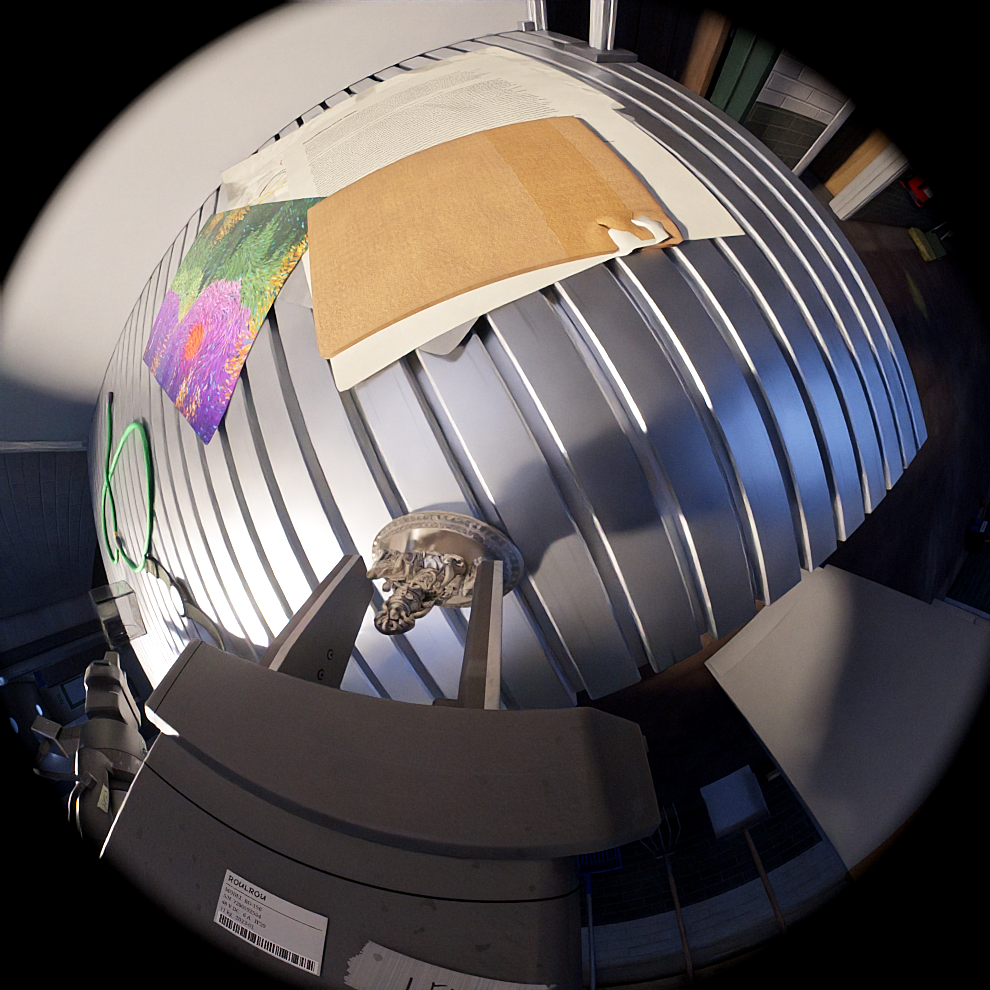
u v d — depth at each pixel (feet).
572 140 0.322
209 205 0.510
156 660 0.796
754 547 0.380
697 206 0.316
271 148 0.432
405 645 0.500
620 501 0.401
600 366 0.425
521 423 0.413
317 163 0.417
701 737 2.828
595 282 0.375
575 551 0.417
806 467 0.339
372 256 0.407
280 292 0.460
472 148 0.354
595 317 0.382
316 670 0.221
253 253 0.465
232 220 0.474
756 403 0.376
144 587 0.708
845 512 0.324
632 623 0.451
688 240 0.335
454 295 0.402
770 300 0.319
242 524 0.520
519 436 0.415
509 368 0.447
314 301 0.431
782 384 0.336
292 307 0.458
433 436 0.434
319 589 0.271
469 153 0.357
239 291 0.479
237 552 0.532
